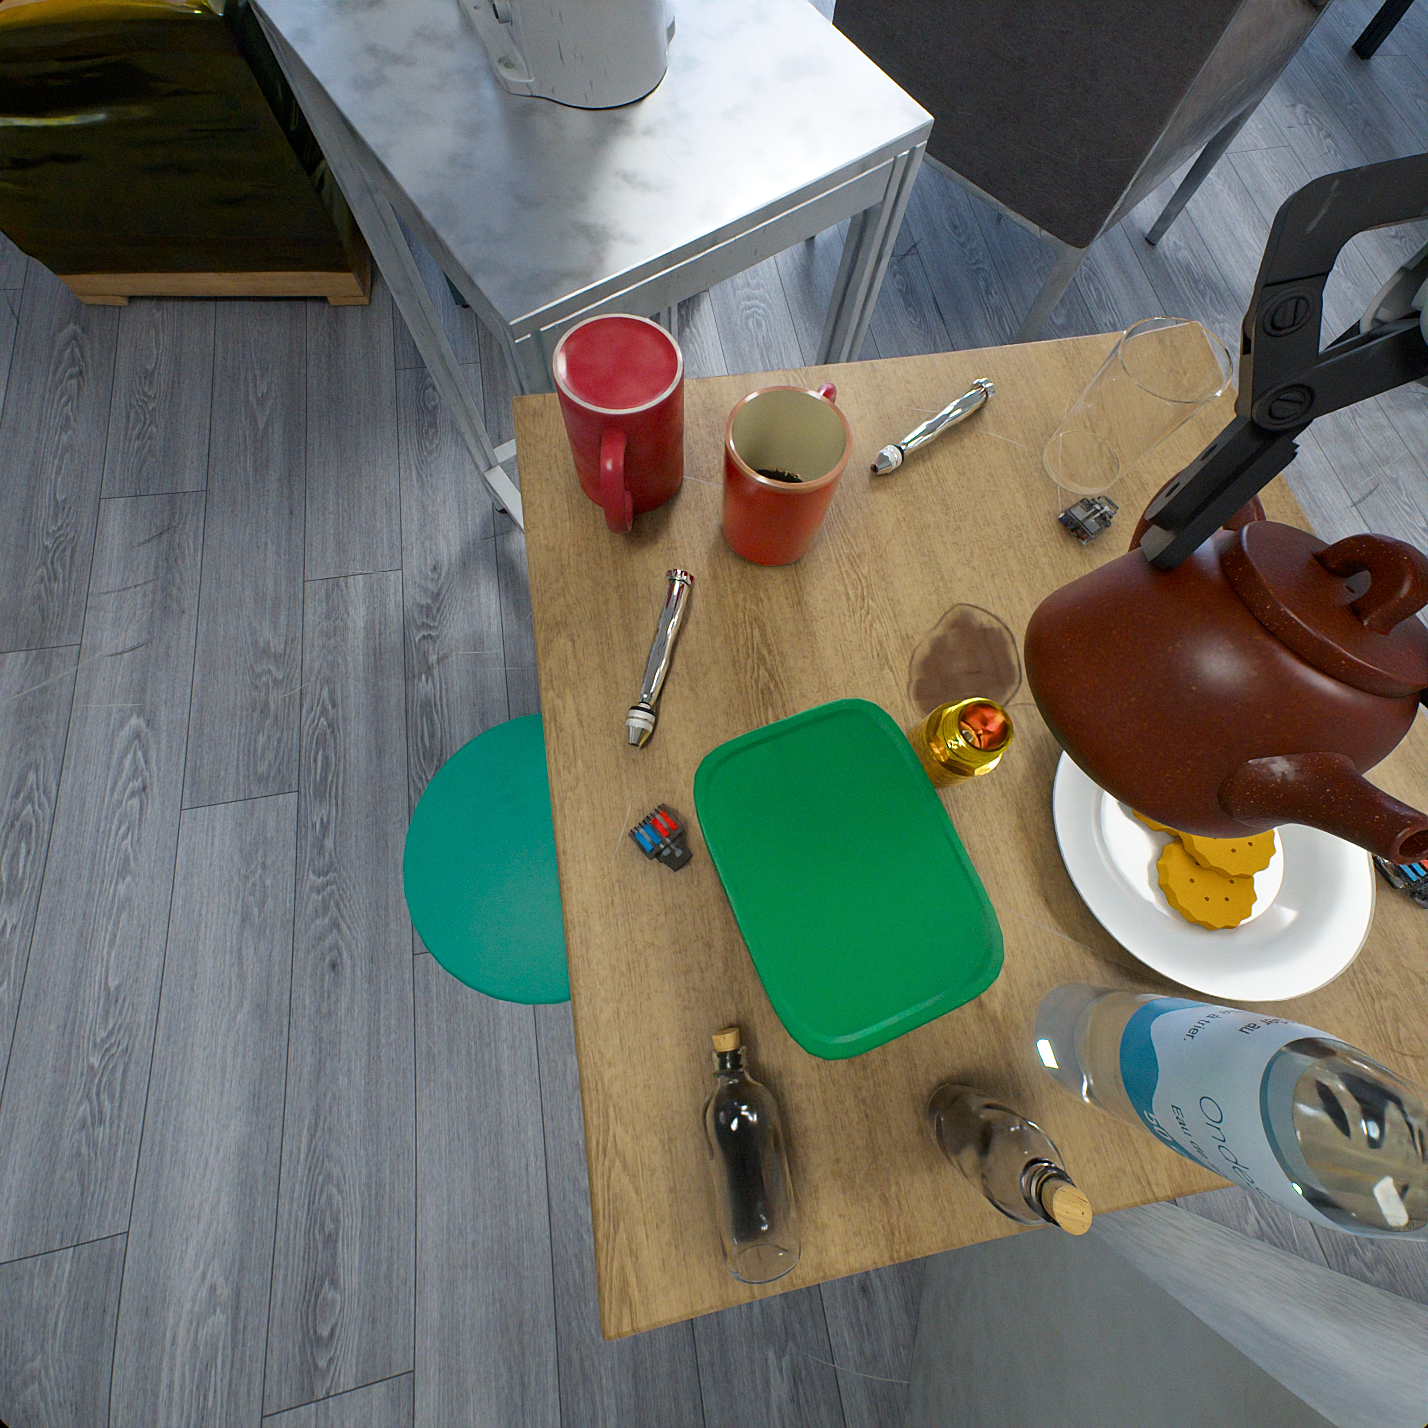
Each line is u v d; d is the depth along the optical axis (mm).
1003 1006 358
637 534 445
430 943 618
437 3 596
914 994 302
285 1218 910
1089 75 1036
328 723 1140
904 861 322
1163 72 982
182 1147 931
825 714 343
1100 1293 623
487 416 1377
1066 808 380
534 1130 955
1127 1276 599
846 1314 906
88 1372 853
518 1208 924
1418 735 426
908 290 1565
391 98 554
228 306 1433
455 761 678
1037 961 367
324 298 1458
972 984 303
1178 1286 584
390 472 1318
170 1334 868
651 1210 319
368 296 1454
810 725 343
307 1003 994
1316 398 161
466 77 568
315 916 1035
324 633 1195
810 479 434
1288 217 155
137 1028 975
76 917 1020
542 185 533
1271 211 1707
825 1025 295
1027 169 1170
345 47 570
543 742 689
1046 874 383
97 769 1094
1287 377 165
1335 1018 366
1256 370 167
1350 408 1502
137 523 1249
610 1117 331
